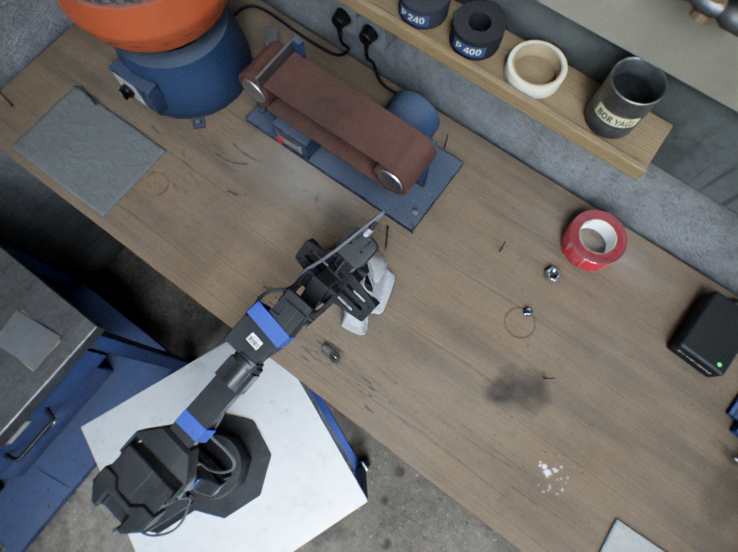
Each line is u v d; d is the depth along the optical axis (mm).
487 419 983
